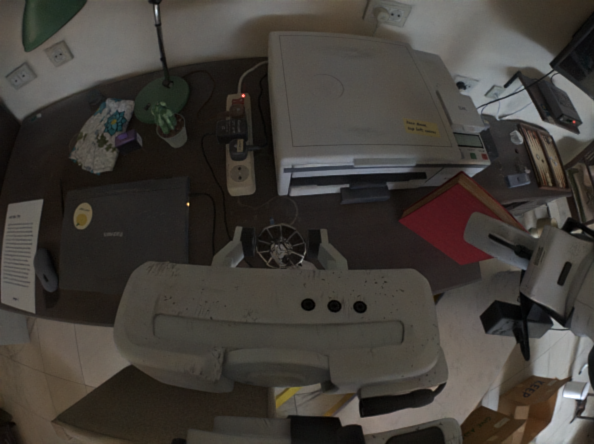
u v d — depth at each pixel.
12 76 0.327
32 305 0.371
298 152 0.373
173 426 0.272
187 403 0.349
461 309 0.612
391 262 0.505
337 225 0.513
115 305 0.417
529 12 0.381
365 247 0.508
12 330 0.732
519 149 0.930
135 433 0.236
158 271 0.150
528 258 0.178
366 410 0.108
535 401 0.817
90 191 0.447
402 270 0.165
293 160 0.372
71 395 0.841
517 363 1.180
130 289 0.134
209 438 0.071
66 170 0.475
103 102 0.521
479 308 0.618
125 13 0.381
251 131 0.520
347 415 0.511
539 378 1.053
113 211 0.444
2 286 0.356
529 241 0.190
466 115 0.443
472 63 0.665
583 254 0.128
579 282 0.124
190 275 0.151
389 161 0.391
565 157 1.426
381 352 0.122
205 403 0.350
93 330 0.998
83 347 0.957
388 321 0.138
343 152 0.381
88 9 0.315
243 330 0.131
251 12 0.489
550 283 0.142
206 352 0.112
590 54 0.260
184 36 0.513
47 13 0.135
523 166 0.903
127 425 0.250
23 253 0.399
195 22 0.480
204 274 0.152
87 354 0.951
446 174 0.486
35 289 0.385
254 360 0.106
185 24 0.478
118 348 0.102
